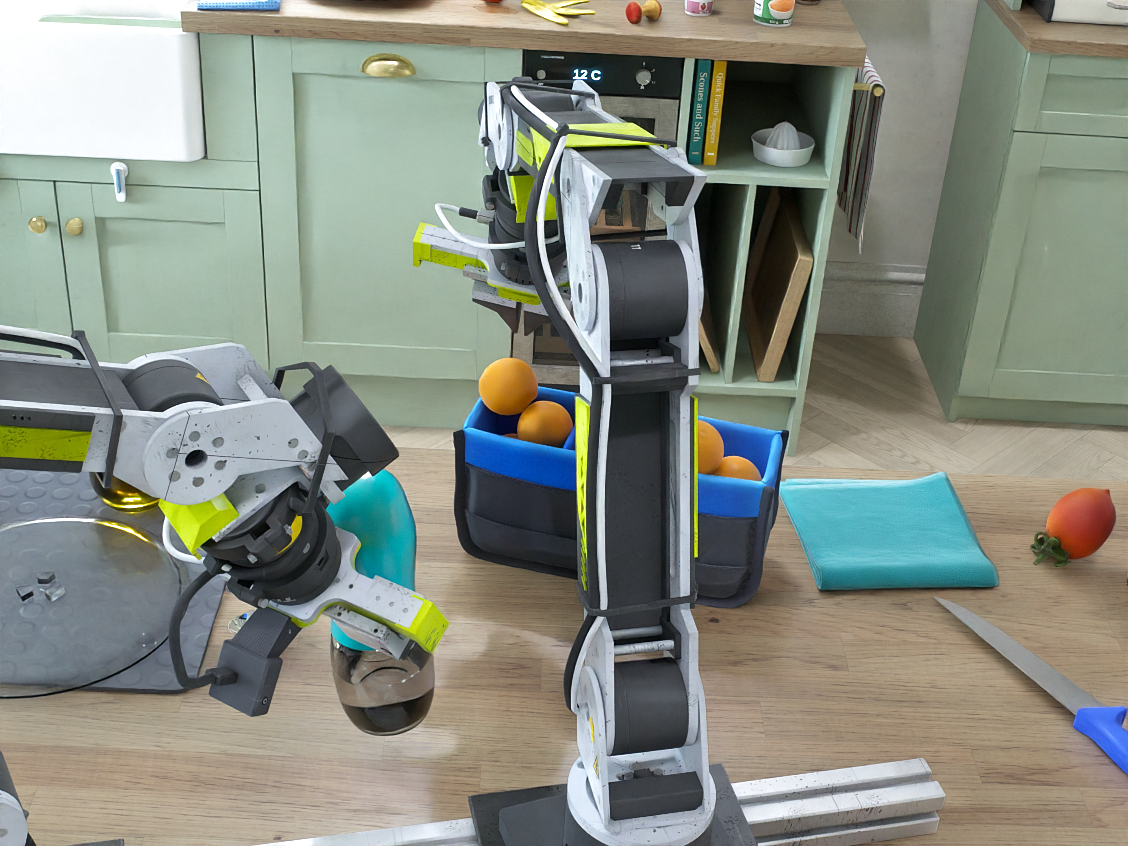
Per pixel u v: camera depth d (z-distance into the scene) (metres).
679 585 0.923
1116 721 1.197
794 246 3.081
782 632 1.301
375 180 2.931
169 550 0.878
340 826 1.084
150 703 1.182
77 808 1.084
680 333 0.885
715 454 1.269
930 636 1.307
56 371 0.769
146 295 3.060
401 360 3.129
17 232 2.988
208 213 2.959
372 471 0.848
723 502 1.269
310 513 0.827
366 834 1.026
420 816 1.097
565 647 1.268
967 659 1.283
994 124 3.161
